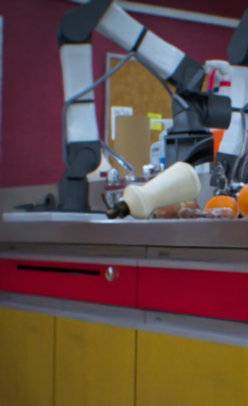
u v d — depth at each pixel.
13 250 2.160
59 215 1.970
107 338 1.778
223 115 2.163
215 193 2.332
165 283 1.622
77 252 1.915
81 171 2.070
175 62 2.130
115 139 3.148
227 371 1.478
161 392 1.628
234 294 1.466
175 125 2.125
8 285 2.138
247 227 1.404
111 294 1.768
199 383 1.538
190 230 1.522
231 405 1.468
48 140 6.446
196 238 1.509
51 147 6.458
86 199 2.093
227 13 7.200
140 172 3.130
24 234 2.019
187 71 2.130
